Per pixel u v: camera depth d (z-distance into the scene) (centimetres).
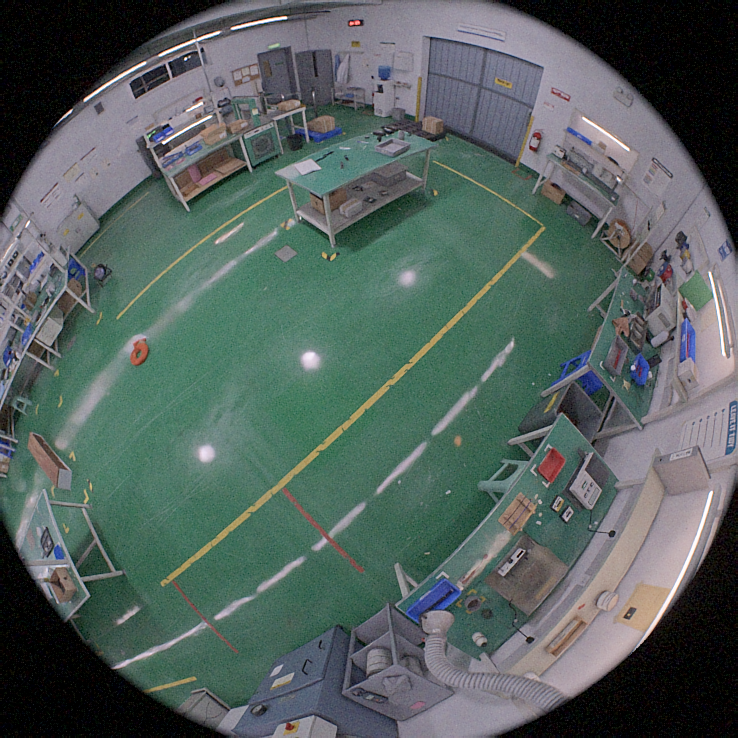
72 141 180.7
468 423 222.2
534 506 121.1
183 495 203.2
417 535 191.2
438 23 190.6
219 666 132.6
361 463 213.8
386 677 81.2
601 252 301.0
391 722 60.8
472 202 327.4
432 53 282.2
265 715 54.9
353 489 206.5
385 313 262.2
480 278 276.4
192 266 299.4
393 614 159.5
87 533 175.3
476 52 229.9
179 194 311.9
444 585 111.9
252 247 303.3
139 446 218.8
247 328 261.5
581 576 94.4
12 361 178.3
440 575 114.5
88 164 261.3
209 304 275.1
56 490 189.5
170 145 402.4
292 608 168.4
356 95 467.0
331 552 188.0
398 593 173.2
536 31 109.9
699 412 76.0
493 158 387.0
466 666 92.6
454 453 213.8
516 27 123.5
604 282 278.7
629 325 164.2
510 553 115.4
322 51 355.4
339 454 216.8
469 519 193.4
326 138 411.2
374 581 178.0
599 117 175.5
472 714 47.4
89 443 217.7
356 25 260.1
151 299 285.0
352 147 258.0
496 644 92.3
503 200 332.6
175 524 192.5
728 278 62.3
